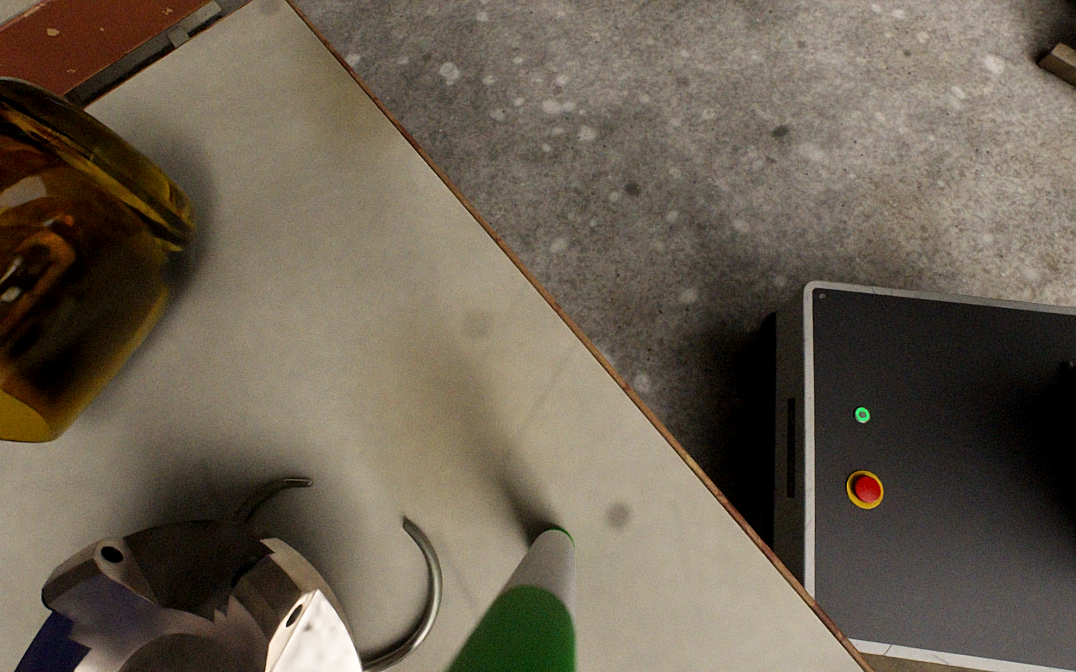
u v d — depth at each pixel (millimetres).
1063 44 1054
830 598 595
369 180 187
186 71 211
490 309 169
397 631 142
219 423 164
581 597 141
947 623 577
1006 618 574
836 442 646
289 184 189
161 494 158
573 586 81
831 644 133
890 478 629
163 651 111
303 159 192
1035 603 576
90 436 166
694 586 140
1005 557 592
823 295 704
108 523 157
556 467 152
